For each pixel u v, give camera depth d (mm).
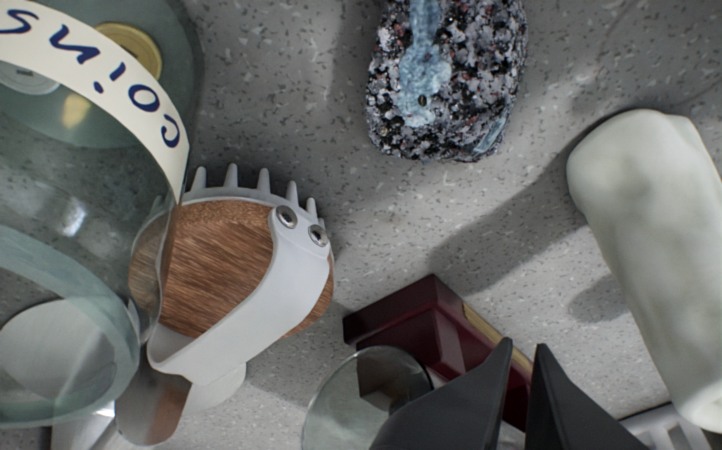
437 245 279
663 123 212
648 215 202
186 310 247
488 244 281
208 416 405
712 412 184
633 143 214
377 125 195
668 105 224
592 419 122
